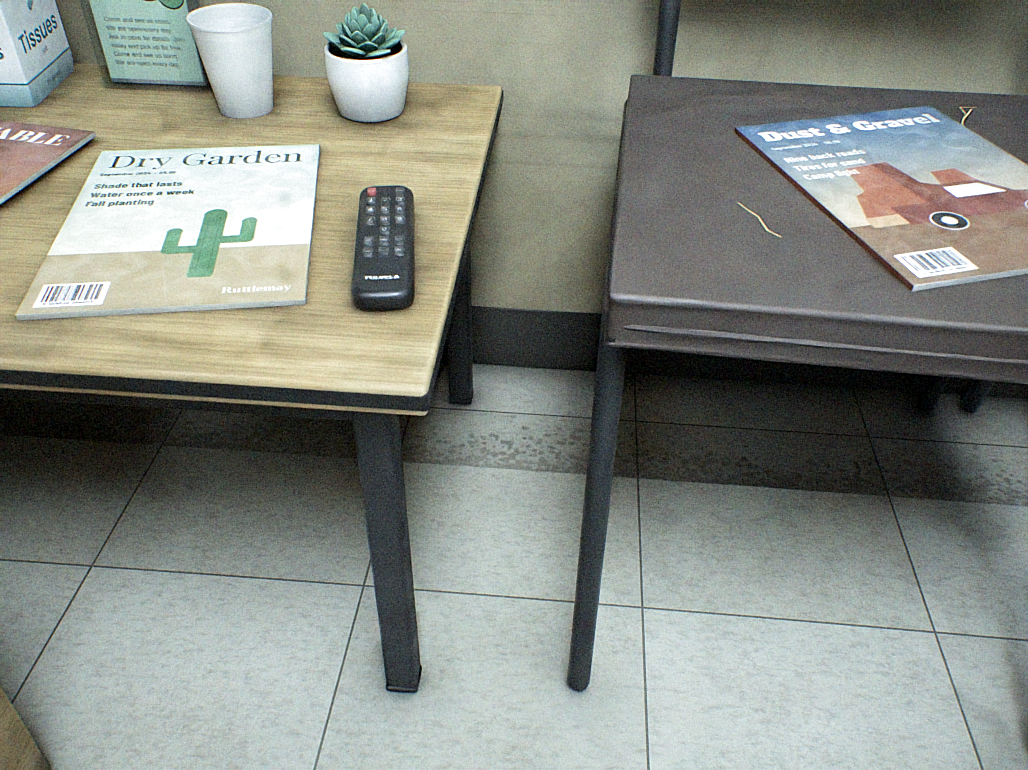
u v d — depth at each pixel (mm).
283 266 692
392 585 776
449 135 895
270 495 1086
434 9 986
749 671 907
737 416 1210
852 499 1094
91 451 1141
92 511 1062
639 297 602
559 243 1157
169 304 649
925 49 971
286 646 922
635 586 987
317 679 893
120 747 837
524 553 1020
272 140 880
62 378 606
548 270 1185
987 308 595
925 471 1134
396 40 877
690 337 616
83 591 973
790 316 594
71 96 954
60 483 1097
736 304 596
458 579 991
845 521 1066
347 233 742
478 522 1056
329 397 596
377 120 912
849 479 1119
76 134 858
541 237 1154
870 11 951
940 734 859
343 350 618
